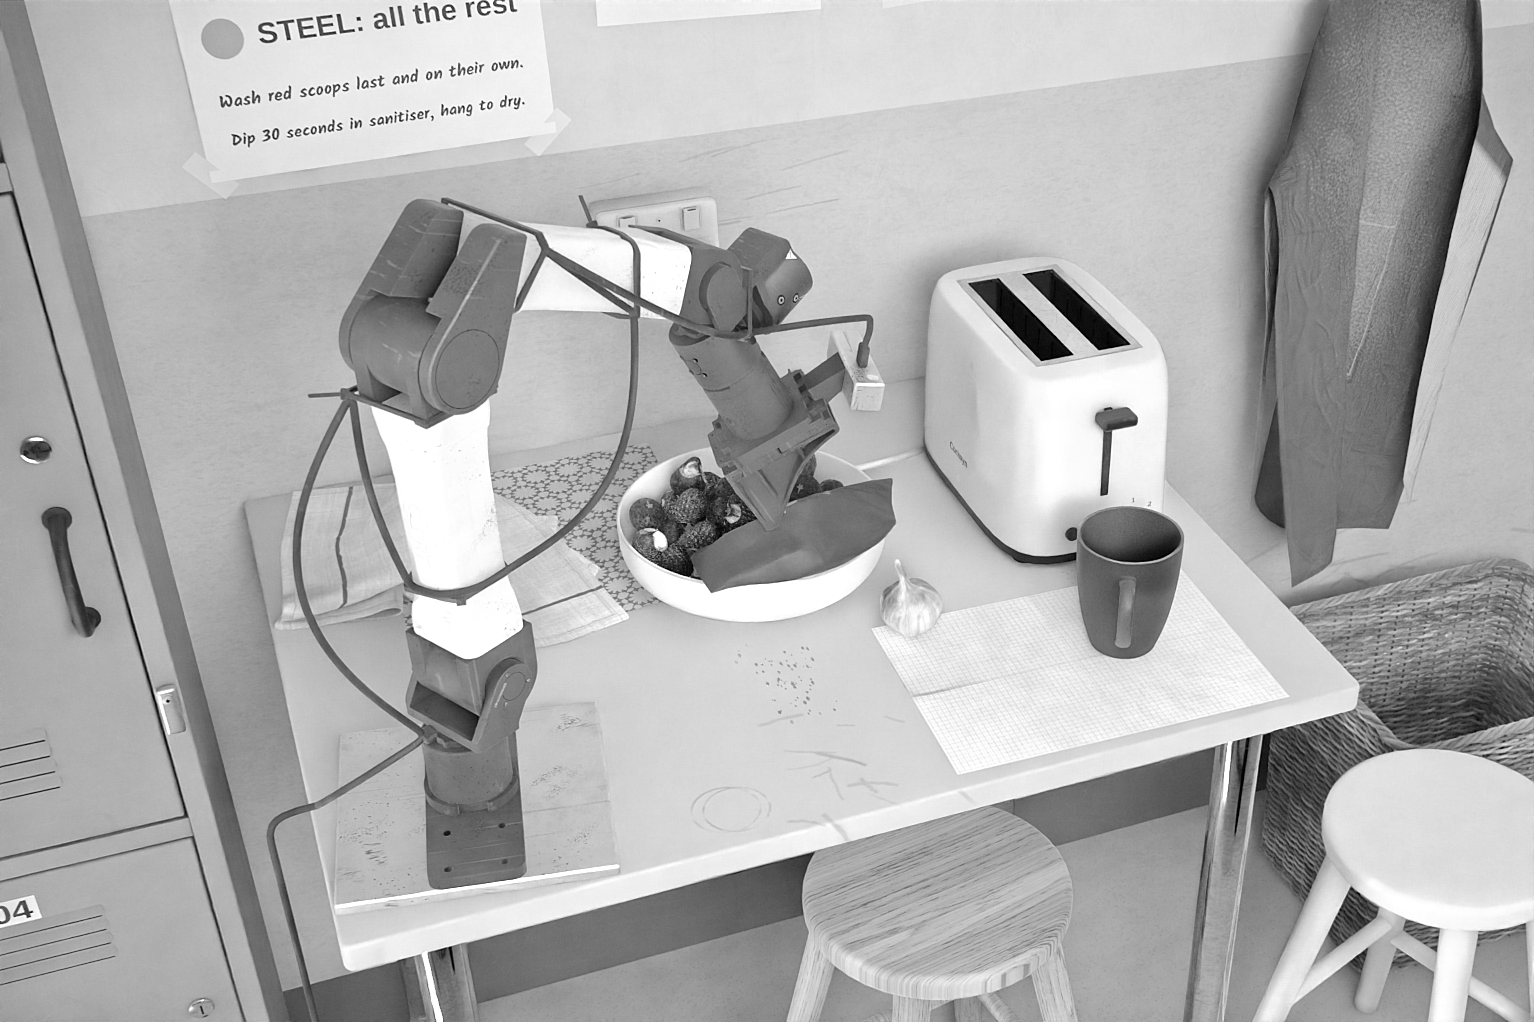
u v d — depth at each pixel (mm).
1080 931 2438
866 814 1500
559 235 1332
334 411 1844
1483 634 2518
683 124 1824
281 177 1706
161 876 1643
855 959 1775
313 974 2203
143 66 1613
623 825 1484
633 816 1493
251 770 2024
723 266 1450
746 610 1660
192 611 1900
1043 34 1918
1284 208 1972
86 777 1564
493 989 2319
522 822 1454
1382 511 2340
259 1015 1765
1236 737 1616
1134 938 2430
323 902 2153
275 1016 1896
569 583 1740
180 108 1643
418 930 1390
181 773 1596
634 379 1388
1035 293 1815
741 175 1874
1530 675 2479
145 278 1708
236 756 2008
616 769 1538
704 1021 2305
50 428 1399
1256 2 1992
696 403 1992
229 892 1679
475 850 1428
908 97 1898
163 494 1823
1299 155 1960
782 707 1606
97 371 1417
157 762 1581
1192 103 2027
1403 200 2086
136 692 1540
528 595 1723
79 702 1525
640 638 1682
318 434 1850
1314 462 2149
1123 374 1701
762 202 1898
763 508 1631
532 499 1861
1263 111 2067
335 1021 2251
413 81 1699
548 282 1325
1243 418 2290
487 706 1410
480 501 1349
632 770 1537
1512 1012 2120
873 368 1564
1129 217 2074
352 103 1689
